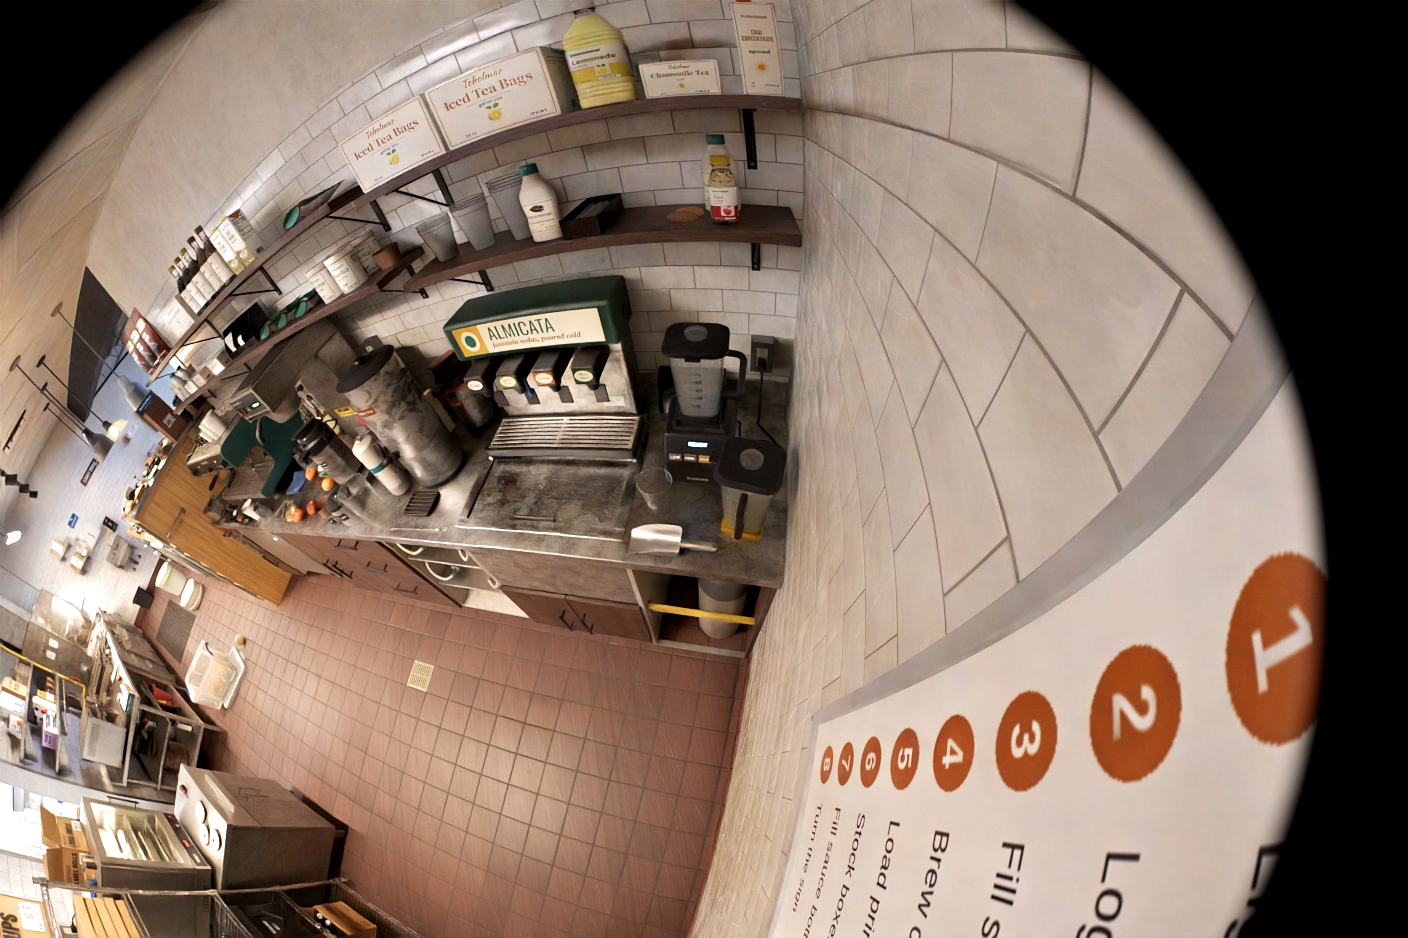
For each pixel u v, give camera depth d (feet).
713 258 2.764
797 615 2.493
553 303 2.927
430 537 4.347
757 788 2.730
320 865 5.165
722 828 4.383
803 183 1.843
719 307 3.237
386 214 2.550
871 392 1.202
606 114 1.282
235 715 7.762
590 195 2.391
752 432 4.018
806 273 2.328
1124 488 0.180
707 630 6.026
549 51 0.920
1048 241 0.189
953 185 0.349
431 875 5.472
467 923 5.036
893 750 0.775
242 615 9.164
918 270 0.654
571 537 3.924
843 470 1.633
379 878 5.556
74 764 3.214
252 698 7.825
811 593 2.147
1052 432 0.325
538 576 4.846
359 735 6.791
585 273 3.186
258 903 3.699
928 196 0.463
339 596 8.333
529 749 6.102
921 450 0.821
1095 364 0.200
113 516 9.503
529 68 0.999
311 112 1.182
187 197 1.422
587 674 6.417
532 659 6.713
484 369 3.525
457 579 6.213
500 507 4.306
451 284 3.441
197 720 6.936
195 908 2.657
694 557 3.570
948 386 0.641
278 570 8.698
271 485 5.464
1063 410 0.290
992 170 0.214
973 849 0.374
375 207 2.436
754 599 5.678
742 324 3.342
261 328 3.518
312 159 1.716
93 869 1.333
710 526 3.661
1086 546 0.252
